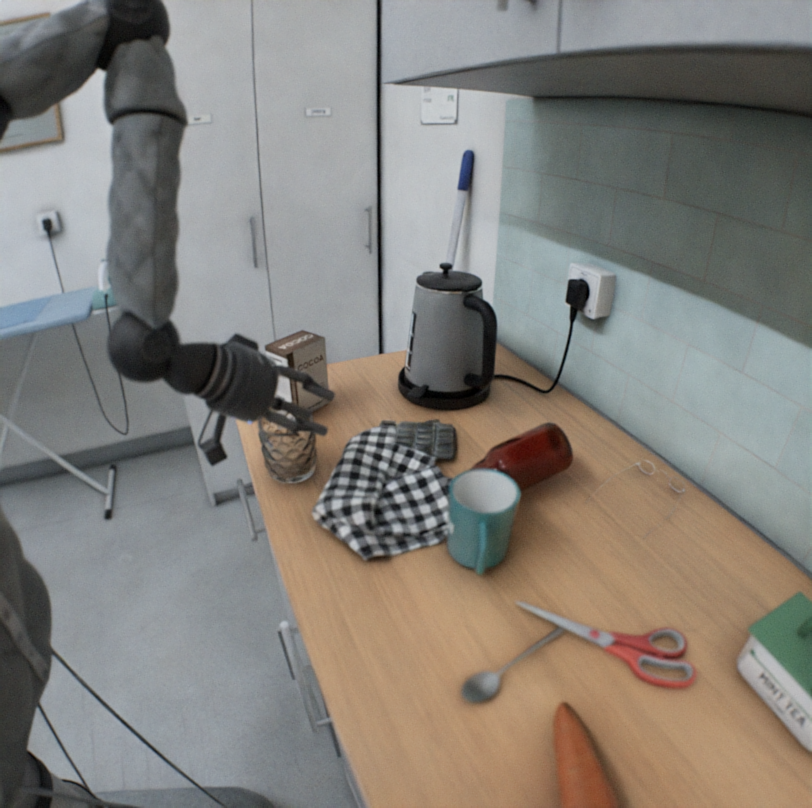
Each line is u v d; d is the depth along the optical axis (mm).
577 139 788
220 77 1249
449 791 362
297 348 817
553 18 383
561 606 536
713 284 624
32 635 386
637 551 605
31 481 2052
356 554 606
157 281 441
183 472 2172
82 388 2010
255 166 1428
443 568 589
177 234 467
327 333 1820
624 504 684
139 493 2031
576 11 356
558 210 884
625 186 724
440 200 1296
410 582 569
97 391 2049
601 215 789
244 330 1678
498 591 557
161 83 406
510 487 586
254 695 1288
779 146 475
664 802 336
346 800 1044
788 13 205
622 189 731
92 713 1166
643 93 586
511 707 431
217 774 1073
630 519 657
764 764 347
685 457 735
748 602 518
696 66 340
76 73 366
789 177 476
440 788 364
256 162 1423
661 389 757
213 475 1896
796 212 482
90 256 1778
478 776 373
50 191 1585
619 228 760
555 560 597
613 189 748
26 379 1870
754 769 346
